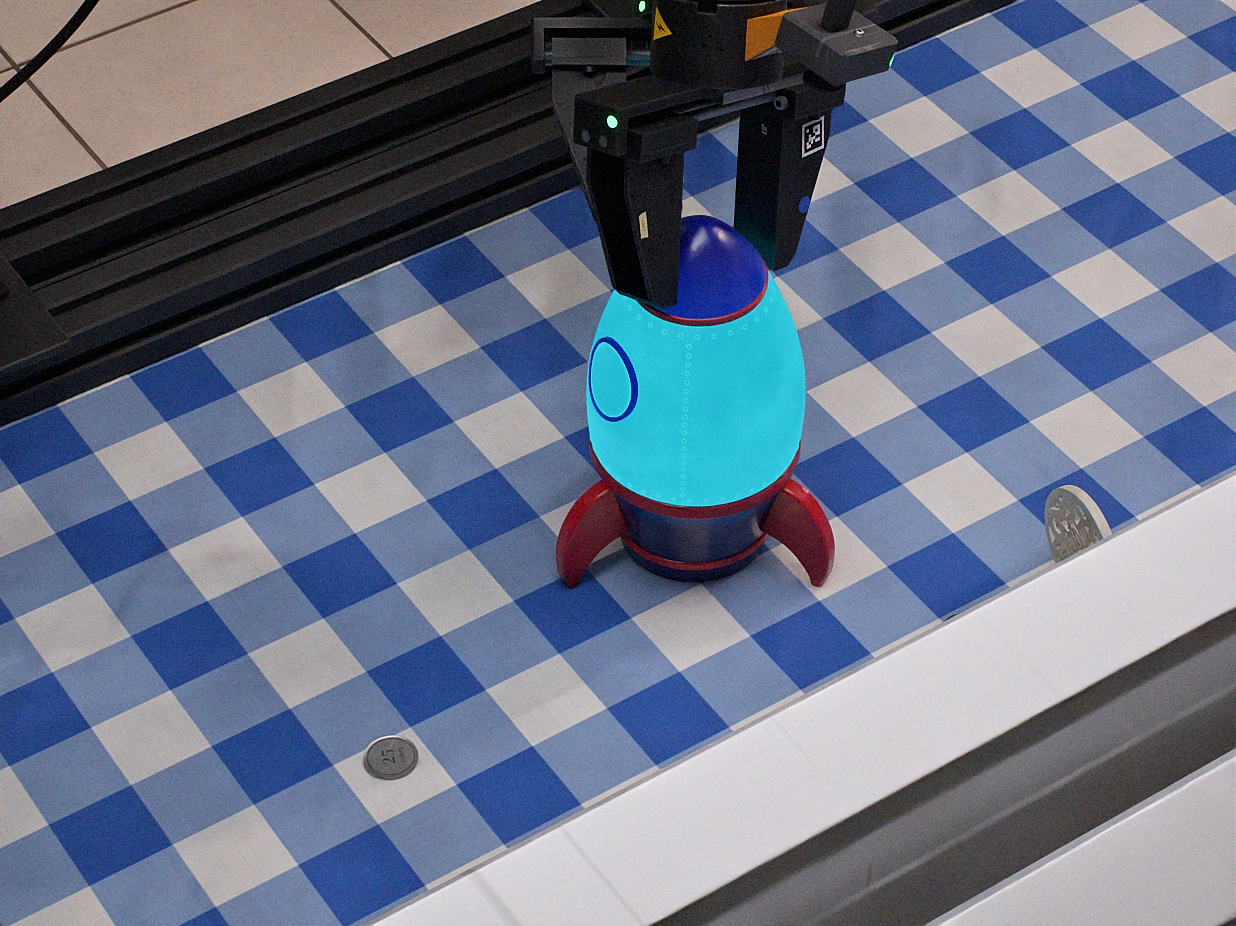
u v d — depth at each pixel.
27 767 1.282
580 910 0.230
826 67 1.175
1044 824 0.247
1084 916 0.229
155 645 1.333
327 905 1.228
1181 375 1.461
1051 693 0.246
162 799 1.269
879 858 0.240
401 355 1.473
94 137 2.767
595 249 1.532
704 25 1.205
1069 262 1.524
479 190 1.537
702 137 1.599
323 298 1.504
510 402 1.448
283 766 1.282
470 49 1.593
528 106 1.553
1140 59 1.649
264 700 1.309
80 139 2.767
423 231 1.521
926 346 1.477
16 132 2.772
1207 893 0.231
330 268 1.499
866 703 0.245
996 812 0.247
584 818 0.236
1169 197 1.561
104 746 1.290
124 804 1.267
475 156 1.523
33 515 1.392
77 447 1.425
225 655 1.328
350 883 1.236
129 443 1.427
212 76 2.835
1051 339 1.481
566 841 0.235
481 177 1.522
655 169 1.212
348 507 1.396
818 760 0.241
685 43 1.211
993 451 1.423
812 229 1.543
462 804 1.266
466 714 1.303
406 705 1.307
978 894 0.233
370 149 1.566
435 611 1.347
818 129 1.286
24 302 1.432
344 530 1.385
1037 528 1.385
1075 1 1.689
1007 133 1.601
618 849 0.234
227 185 1.518
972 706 0.245
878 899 0.242
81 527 1.386
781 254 1.293
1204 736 0.254
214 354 1.473
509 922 0.229
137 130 2.774
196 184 1.507
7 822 1.260
